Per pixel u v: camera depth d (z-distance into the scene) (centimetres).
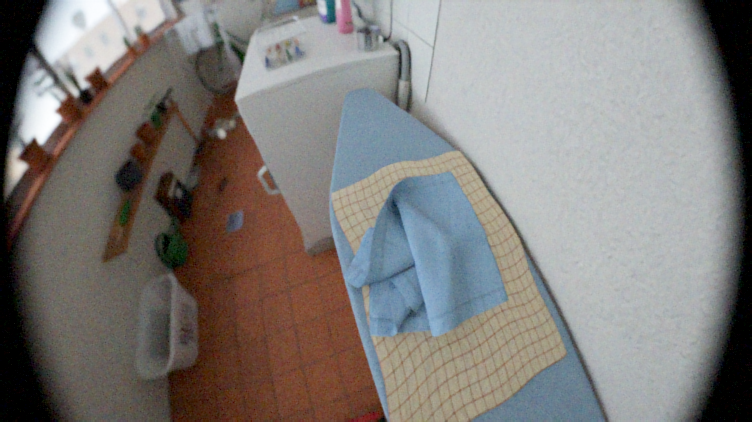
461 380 24.8
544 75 23.5
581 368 23.0
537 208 31.7
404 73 60.2
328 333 105.1
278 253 127.6
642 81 11.6
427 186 41.0
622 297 17.9
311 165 77.9
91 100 60.1
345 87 60.6
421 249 32.0
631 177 15.4
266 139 61.8
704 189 7.6
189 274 117.8
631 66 12.2
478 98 38.7
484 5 28.6
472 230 35.6
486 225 36.9
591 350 23.1
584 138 20.5
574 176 23.4
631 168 15.2
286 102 56.2
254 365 94.5
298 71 53.3
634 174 15.0
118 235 67.0
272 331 104.3
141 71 105.5
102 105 70.1
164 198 115.9
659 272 12.9
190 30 133.0
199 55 182.3
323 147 74.2
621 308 18.1
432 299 28.6
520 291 30.5
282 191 80.9
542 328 27.1
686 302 9.6
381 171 43.1
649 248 14.1
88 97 57.8
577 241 24.7
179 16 159.0
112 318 60.8
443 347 27.2
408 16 51.5
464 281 31.6
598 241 21.2
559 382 22.7
